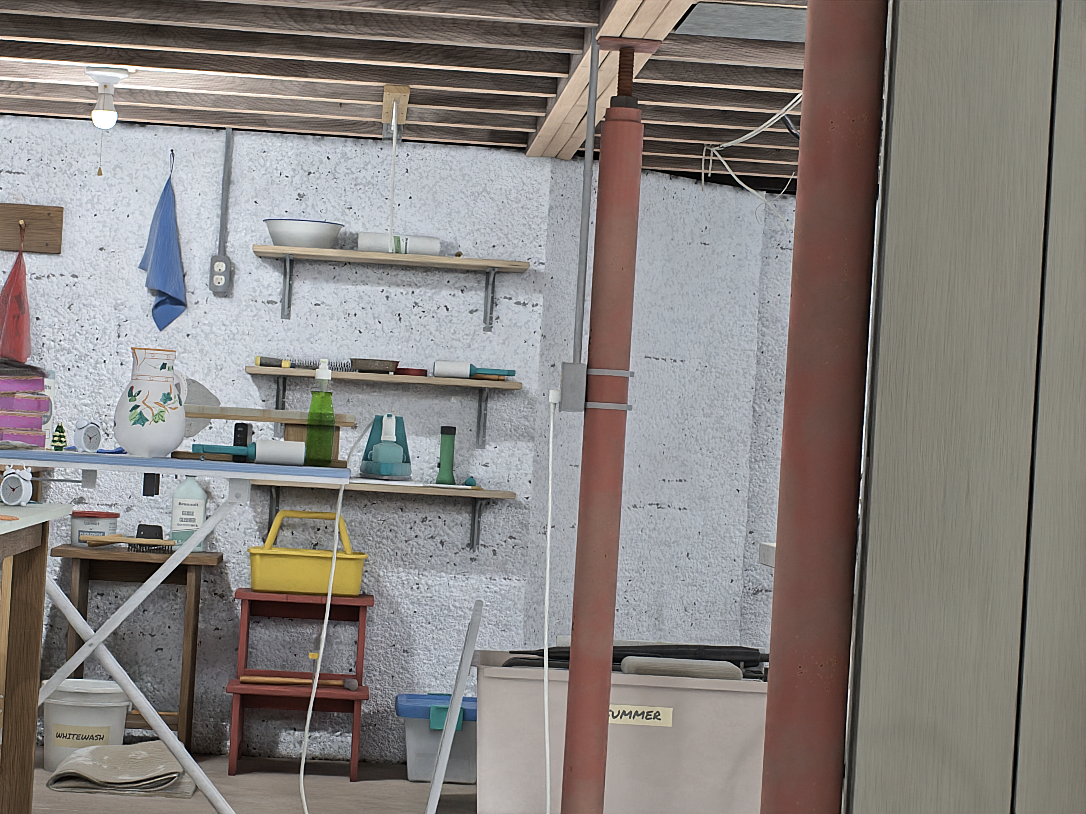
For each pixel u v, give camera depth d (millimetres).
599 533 5797
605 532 5799
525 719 7016
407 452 6082
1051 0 3090
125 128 8231
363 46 6550
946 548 3078
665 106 7413
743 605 9212
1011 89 3087
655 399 8791
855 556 3087
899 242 3077
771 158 8248
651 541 8800
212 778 7680
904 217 3078
